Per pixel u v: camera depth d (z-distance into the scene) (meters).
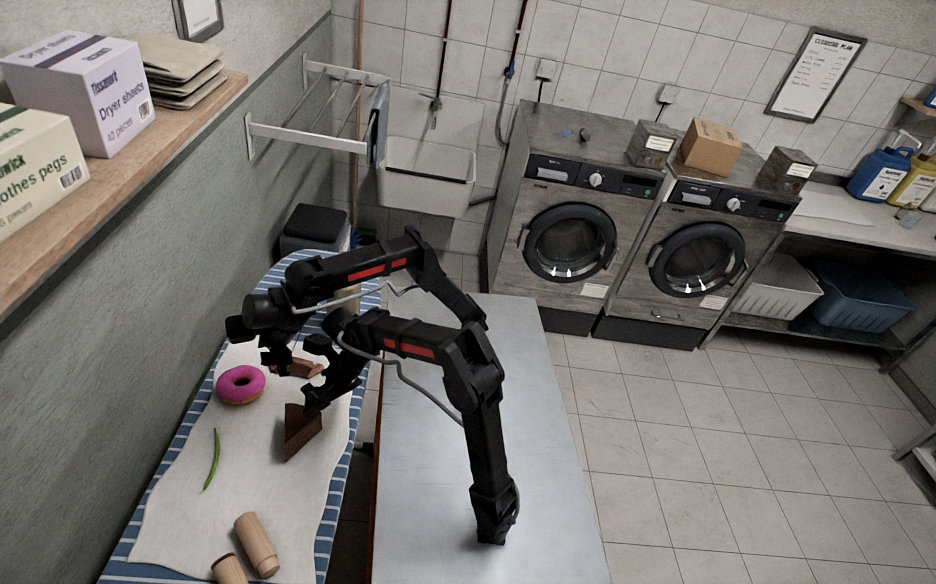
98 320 0.905
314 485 0.997
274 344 0.955
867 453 2.544
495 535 0.880
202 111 0.799
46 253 0.506
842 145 2.720
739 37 2.365
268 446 1.041
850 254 3.206
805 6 2.287
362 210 2.991
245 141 1.484
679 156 2.297
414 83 2.505
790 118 2.607
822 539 2.117
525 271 2.472
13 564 0.778
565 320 2.722
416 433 1.089
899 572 2.067
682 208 2.234
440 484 1.010
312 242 1.820
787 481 2.314
